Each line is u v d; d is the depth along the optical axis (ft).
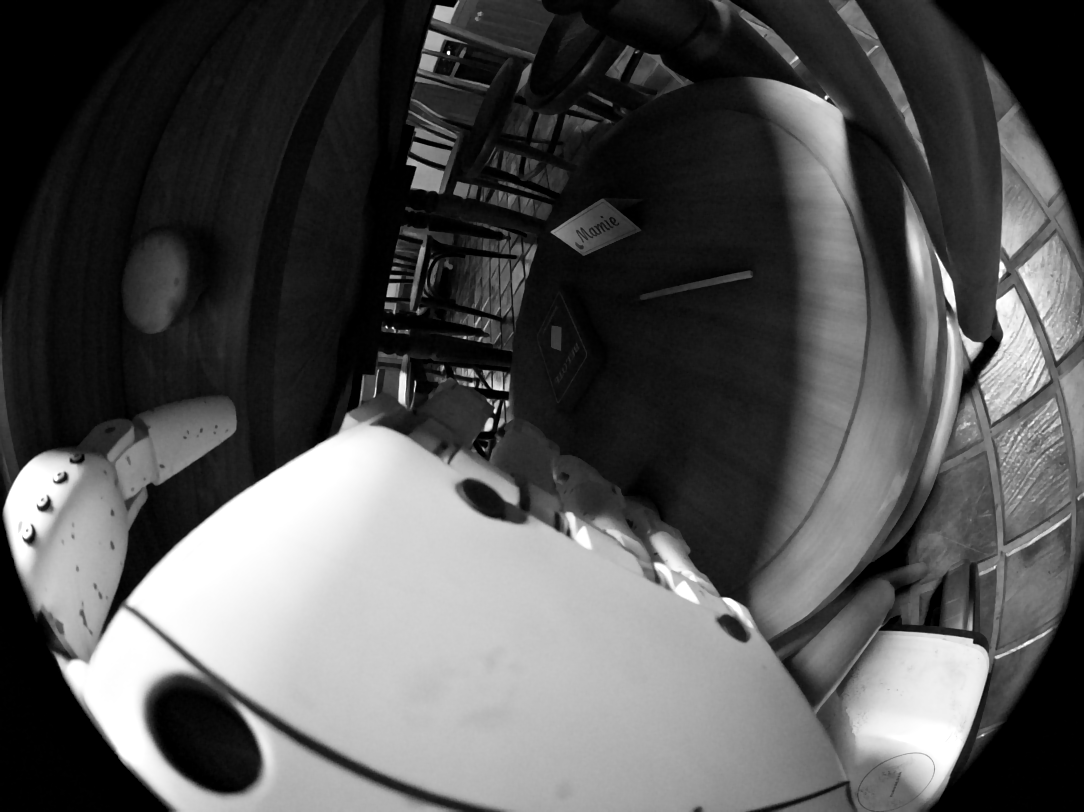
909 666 0.448
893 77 0.868
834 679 0.217
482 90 3.321
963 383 0.948
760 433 0.523
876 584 0.343
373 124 0.845
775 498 0.481
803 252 0.456
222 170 0.255
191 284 0.219
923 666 0.410
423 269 5.697
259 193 0.288
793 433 0.469
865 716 0.379
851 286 0.385
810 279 0.448
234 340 0.328
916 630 0.600
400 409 0.184
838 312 0.407
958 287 0.197
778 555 0.460
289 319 0.546
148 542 0.311
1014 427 0.647
